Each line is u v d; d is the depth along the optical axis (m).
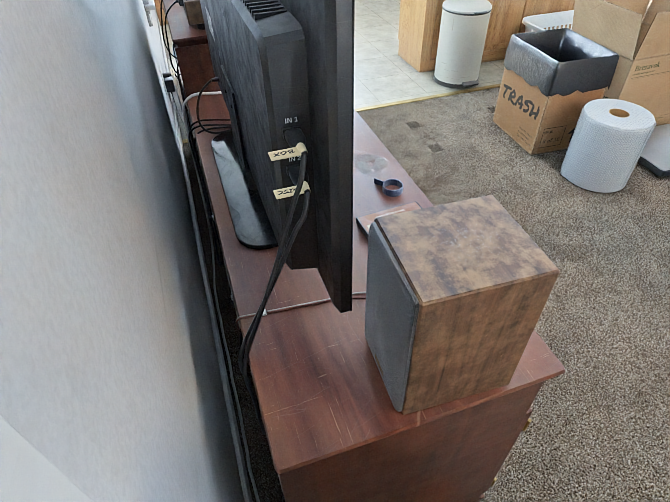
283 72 0.481
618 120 1.818
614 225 1.817
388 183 1.005
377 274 0.565
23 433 0.185
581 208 1.896
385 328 0.580
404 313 0.491
